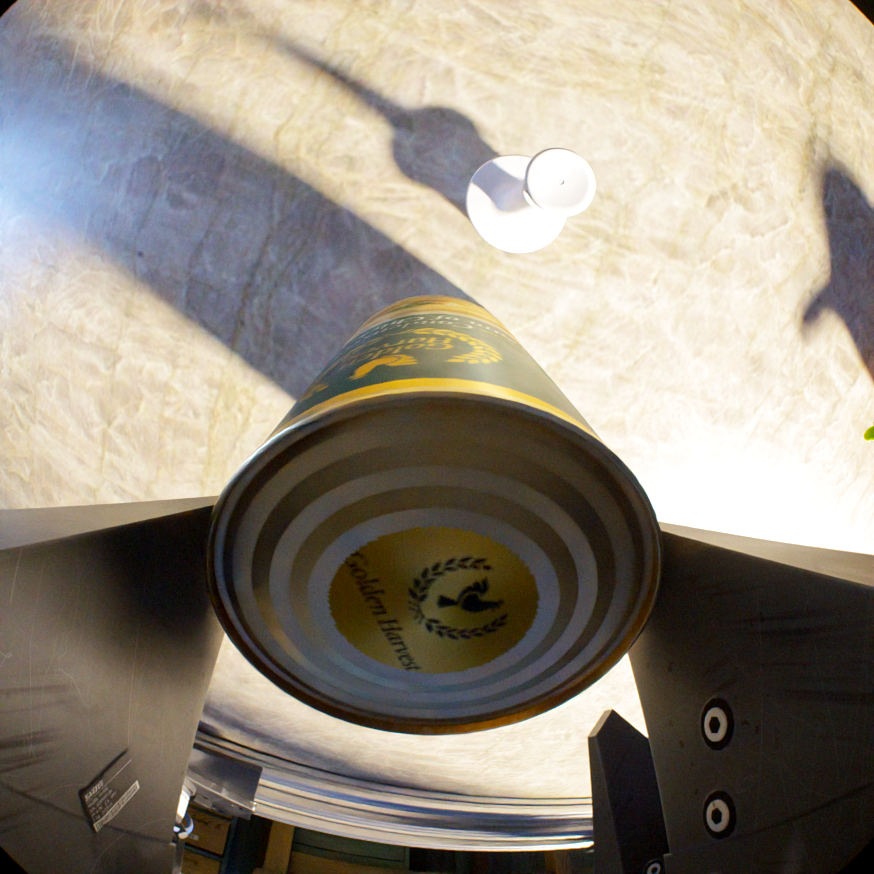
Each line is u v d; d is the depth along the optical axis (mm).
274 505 66
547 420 60
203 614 68
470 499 65
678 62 128
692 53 124
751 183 147
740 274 164
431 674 81
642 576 72
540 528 67
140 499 209
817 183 142
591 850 414
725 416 191
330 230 162
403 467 63
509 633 77
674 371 183
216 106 138
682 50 125
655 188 153
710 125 139
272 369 183
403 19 126
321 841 905
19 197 142
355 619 75
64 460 201
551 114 143
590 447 62
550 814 336
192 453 198
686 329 175
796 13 100
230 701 279
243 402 189
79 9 101
